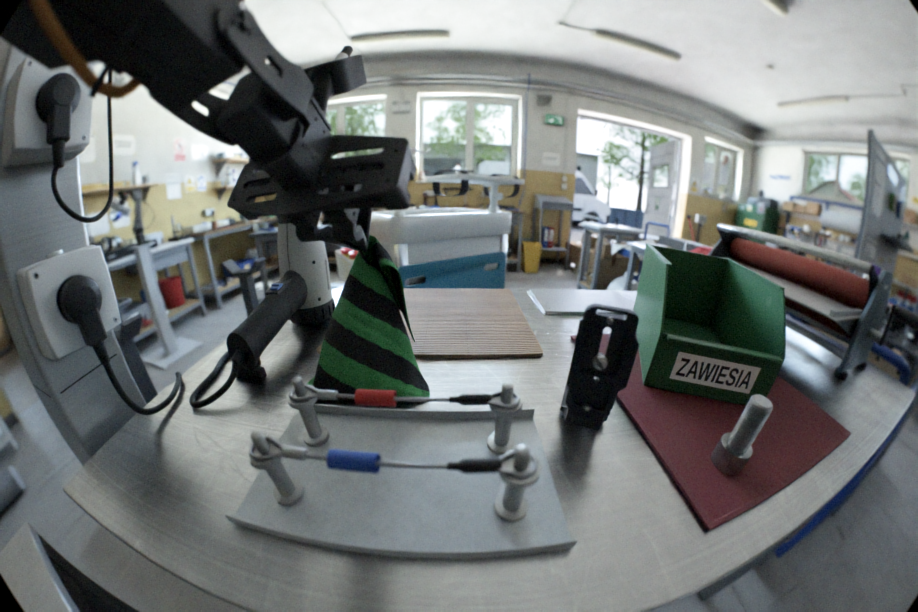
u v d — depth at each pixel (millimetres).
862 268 184
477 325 411
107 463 116
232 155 2952
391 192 160
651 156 5302
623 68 3095
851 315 197
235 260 3486
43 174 72
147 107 1532
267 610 80
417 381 273
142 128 1561
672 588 92
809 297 269
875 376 195
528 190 4264
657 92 3567
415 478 178
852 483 248
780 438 166
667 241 1644
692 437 194
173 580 405
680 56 2321
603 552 124
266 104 107
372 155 164
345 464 131
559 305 488
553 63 3359
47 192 81
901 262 1217
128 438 148
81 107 77
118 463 122
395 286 290
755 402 140
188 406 210
